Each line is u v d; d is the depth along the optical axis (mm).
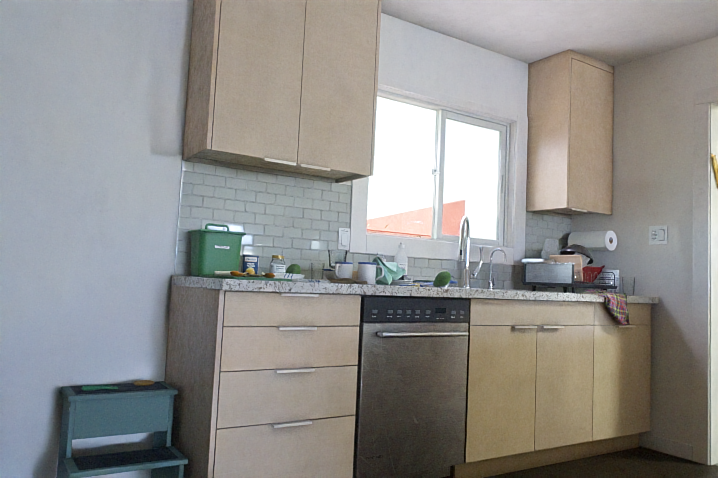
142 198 2583
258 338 2197
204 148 2427
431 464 2619
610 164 3898
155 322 2592
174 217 2656
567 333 3160
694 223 3437
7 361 2284
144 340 2564
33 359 2332
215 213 2750
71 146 2437
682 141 3551
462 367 2741
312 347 2319
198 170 2715
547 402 3052
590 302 3277
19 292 2315
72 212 2429
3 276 2288
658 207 3643
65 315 2400
